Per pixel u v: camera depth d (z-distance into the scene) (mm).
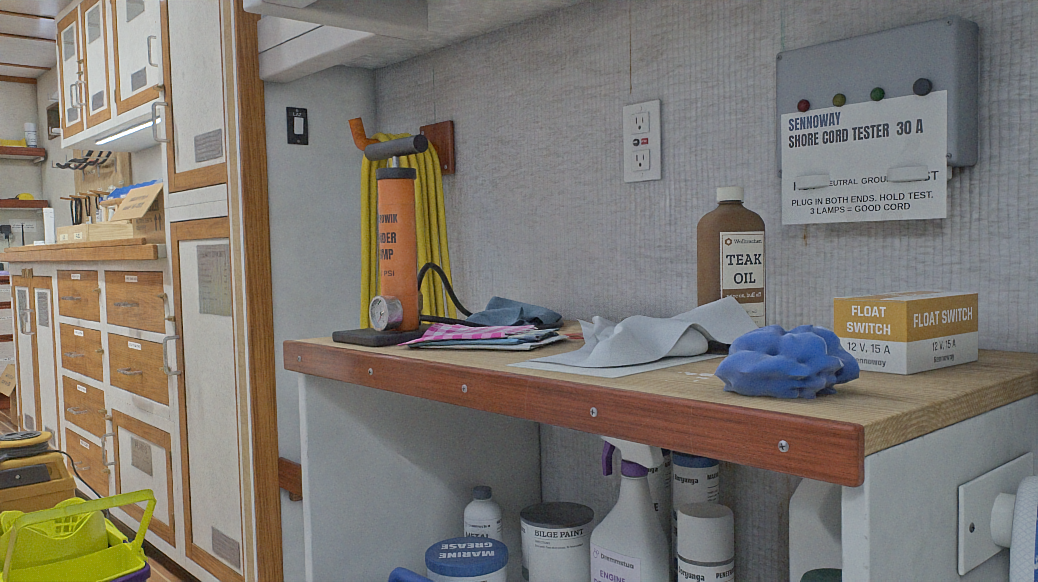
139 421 2415
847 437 545
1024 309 876
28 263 3385
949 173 890
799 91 988
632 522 1045
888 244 980
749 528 1144
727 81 1132
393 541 1262
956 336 793
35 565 1587
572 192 1364
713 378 752
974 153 890
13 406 4480
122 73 3101
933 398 634
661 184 1226
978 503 667
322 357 1074
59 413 3130
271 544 1654
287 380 1680
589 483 1371
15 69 5149
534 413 774
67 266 2927
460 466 1341
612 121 1291
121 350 2507
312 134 1702
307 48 1463
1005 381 711
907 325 741
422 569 1298
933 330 768
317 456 1176
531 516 1218
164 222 2330
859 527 564
